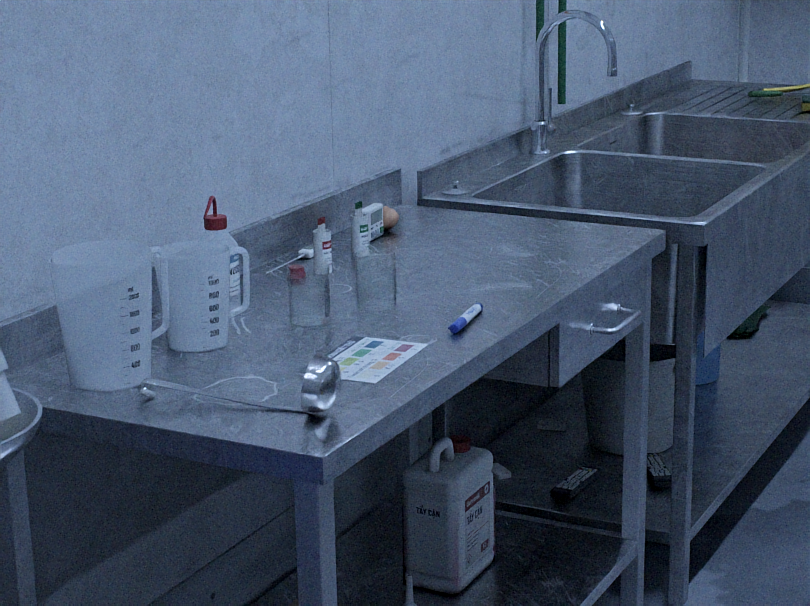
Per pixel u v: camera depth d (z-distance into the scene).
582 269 2.975
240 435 2.183
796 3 5.778
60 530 2.709
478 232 3.264
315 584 2.187
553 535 3.433
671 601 3.573
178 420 2.243
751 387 4.436
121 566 2.875
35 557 2.659
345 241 3.212
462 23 3.846
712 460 3.929
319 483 2.114
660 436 3.961
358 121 3.453
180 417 2.255
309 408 2.228
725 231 3.461
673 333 3.449
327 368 2.219
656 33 5.086
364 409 2.273
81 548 2.766
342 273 2.978
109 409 2.292
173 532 3.009
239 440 2.165
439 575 3.165
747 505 4.162
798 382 4.469
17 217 2.524
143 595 2.946
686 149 4.592
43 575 2.683
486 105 4.020
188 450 2.204
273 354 2.521
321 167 3.337
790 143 4.450
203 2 2.900
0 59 2.449
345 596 3.175
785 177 3.837
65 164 2.612
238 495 3.196
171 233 2.894
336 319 2.697
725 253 3.480
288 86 3.187
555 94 4.408
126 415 2.266
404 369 2.439
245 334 2.625
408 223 3.350
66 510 2.717
